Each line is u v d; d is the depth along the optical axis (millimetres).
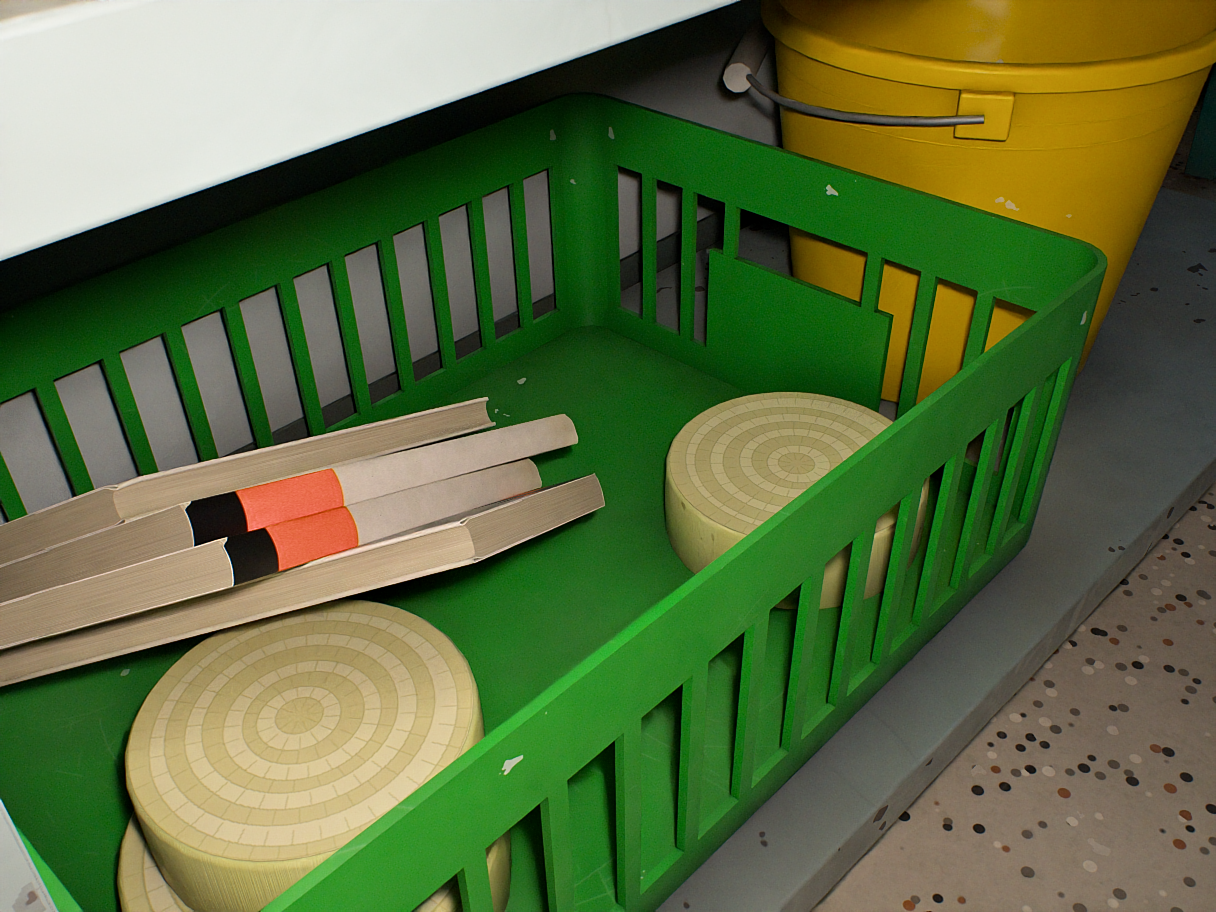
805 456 610
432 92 188
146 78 155
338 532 414
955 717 541
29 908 193
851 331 655
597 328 800
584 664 342
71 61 147
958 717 541
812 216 640
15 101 145
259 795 398
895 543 484
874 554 566
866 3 781
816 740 505
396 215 657
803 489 589
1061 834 630
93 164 155
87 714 539
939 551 518
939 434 460
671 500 601
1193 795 647
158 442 653
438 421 563
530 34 198
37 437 601
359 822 389
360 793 398
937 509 503
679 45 821
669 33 809
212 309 596
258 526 410
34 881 192
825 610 578
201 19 157
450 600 592
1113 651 733
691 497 587
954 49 805
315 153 649
